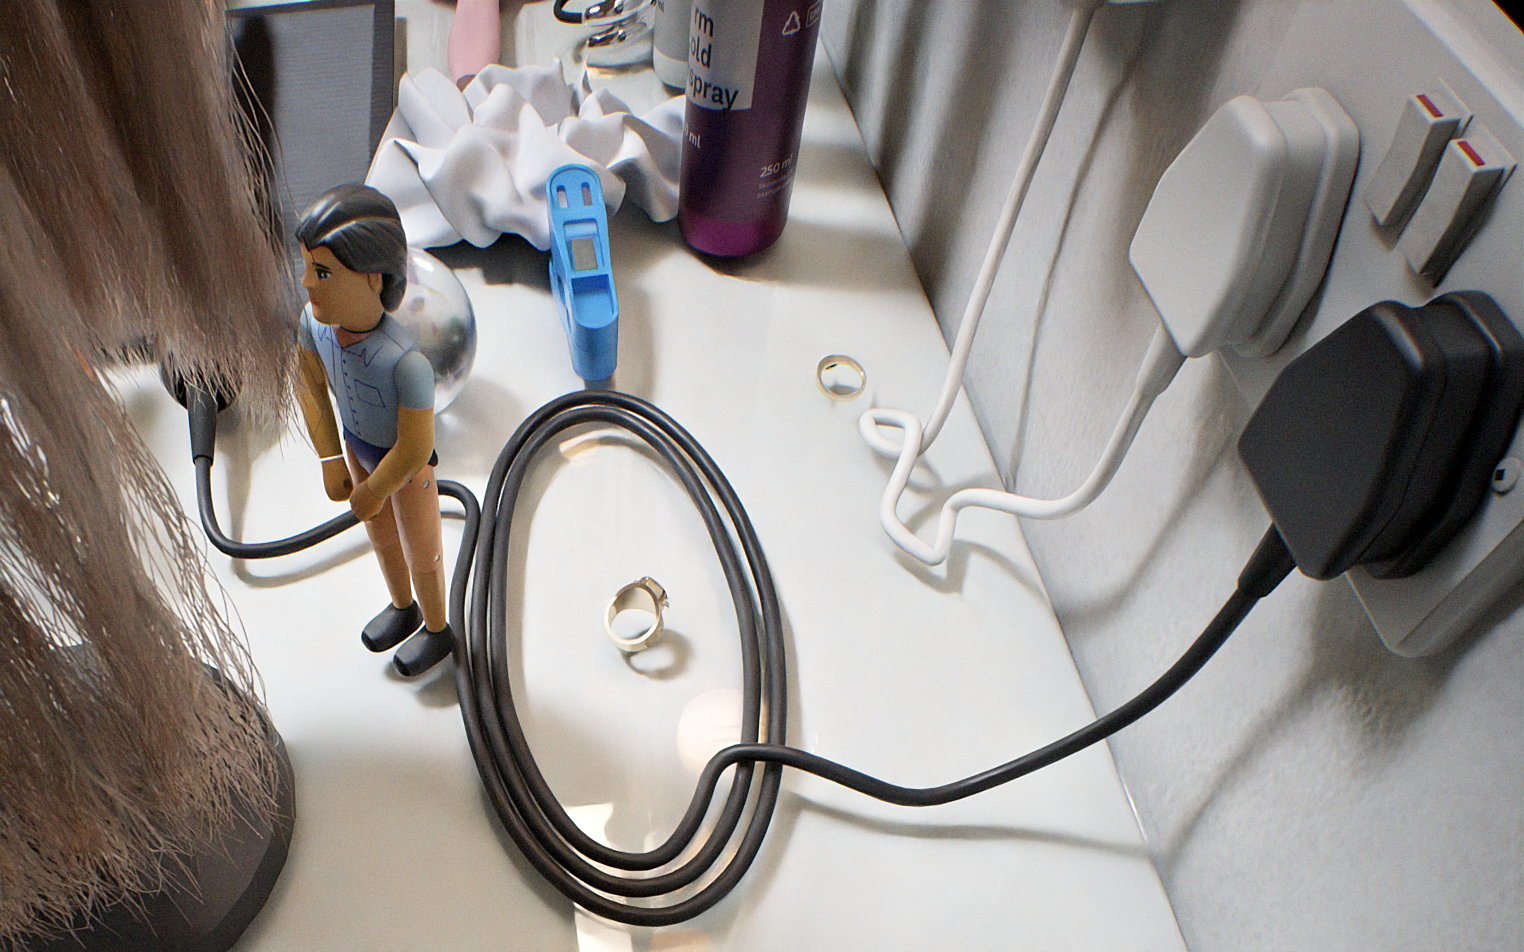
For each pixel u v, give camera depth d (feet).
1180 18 0.946
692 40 1.346
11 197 0.385
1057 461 1.244
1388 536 0.708
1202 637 0.898
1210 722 1.017
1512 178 0.622
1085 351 1.161
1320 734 0.877
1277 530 0.767
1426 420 0.644
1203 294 0.814
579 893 1.074
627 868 1.091
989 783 1.076
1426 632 0.736
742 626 1.215
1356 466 0.686
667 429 1.367
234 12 1.913
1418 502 0.683
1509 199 0.627
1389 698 0.803
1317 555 0.728
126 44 0.688
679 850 1.095
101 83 0.717
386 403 0.913
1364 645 0.822
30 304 0.417
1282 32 0.827
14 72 0.731
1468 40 0.638
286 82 1.797
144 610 0.568
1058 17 1.140
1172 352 0.901
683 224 1.539
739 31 1.285
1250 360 0.872
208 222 0.747
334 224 0.801
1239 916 1.002
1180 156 0.824
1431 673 0.763
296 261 1.572
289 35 1.867
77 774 0.619
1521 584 0.686
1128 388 1.091
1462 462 0.663
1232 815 0.998
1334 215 0.757
